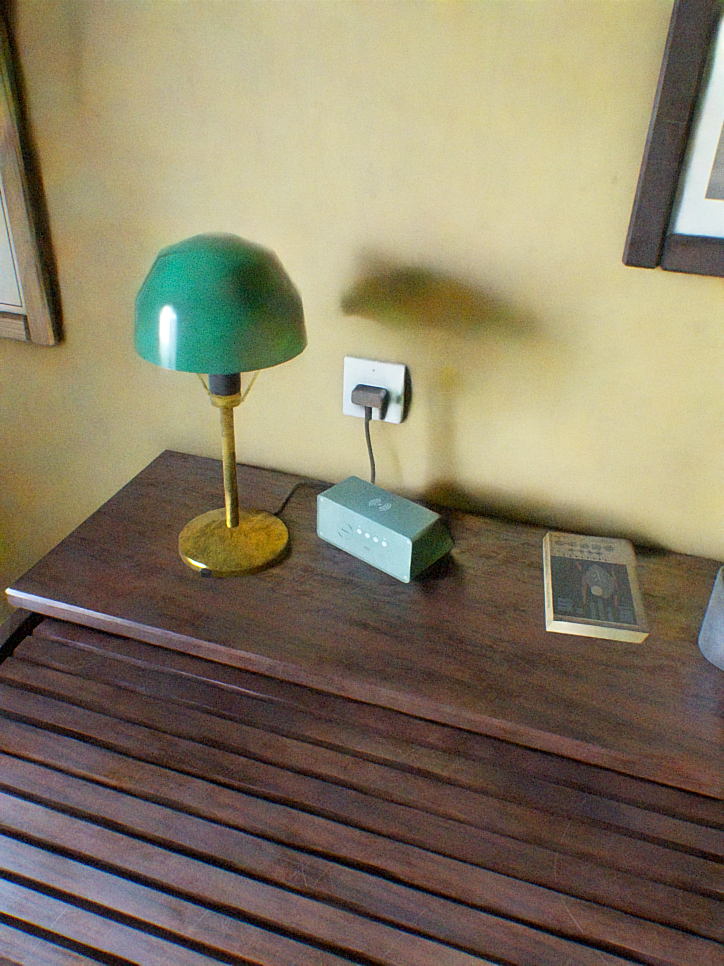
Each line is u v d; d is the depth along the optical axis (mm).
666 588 975
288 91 921
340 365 1073
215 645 866
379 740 801
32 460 1345
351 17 863
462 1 823
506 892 688
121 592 935
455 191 916
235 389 900
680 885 691
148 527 1049
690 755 758
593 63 813
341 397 1096
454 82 862
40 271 1128
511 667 851
